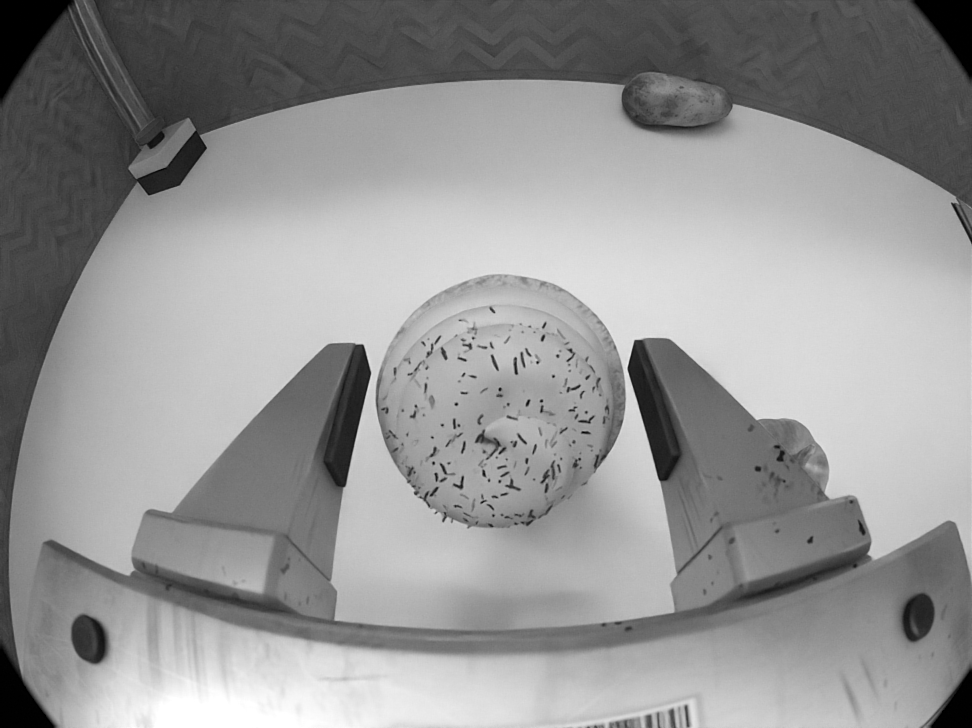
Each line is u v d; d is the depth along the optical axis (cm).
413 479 8.6
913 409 18.9
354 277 26.8
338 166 32.4
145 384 25.4
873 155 30.1
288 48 32.2
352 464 21.6
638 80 27.8
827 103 28.3
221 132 40.4
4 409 22.4
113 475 22.4
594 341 10.1
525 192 28.6
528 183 28.9
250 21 28.0
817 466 15.0
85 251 34.0
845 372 20.7
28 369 26.5
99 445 23.6
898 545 15.6
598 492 19.9
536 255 26.0
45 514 21.3
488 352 8.3
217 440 22.9
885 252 24.3
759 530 5.3
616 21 28.3
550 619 17.6
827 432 19.4
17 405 24.7
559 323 9.3
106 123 30.8
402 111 35.3
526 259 26.0
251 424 7.6
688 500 7.0
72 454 23.6
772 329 22.5
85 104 25.6
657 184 28.1
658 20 27.1
